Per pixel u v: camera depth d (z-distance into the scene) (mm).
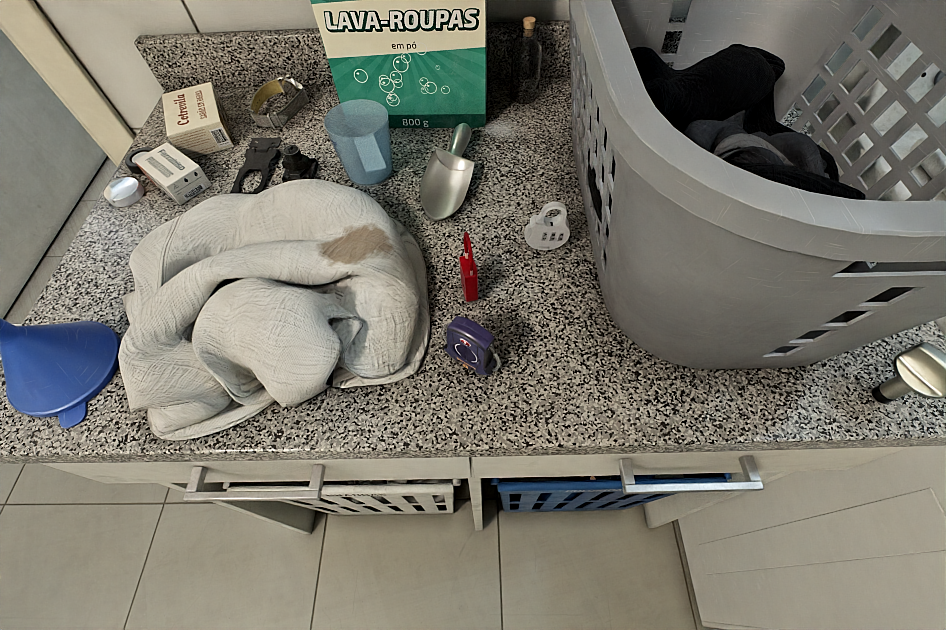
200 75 642
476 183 537
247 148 583
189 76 643
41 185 1654
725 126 427
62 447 376
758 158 366
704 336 331
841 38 451
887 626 529
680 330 338
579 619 1033
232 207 460
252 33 604
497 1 585
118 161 775
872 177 539
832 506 613
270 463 460
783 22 500
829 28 465
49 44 608
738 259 236
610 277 387
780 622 726
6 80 1530
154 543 1137
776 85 527
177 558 1117
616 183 310
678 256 265
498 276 462
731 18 518
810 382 393
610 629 1021
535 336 424
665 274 290
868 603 556
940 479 465
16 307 1543
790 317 286
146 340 388
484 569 1091
